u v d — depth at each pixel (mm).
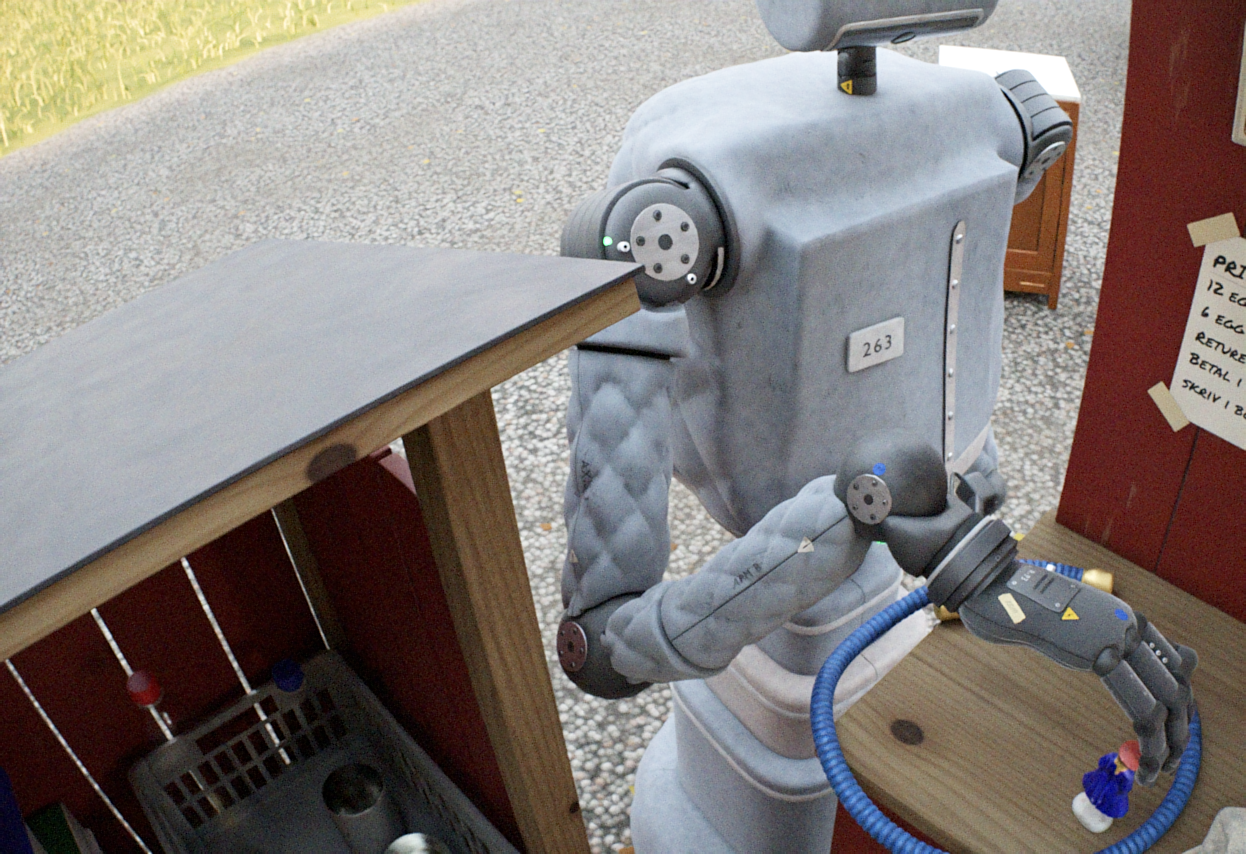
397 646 934
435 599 746
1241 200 578
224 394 492
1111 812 565
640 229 768
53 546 366
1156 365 693
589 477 786
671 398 819
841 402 936
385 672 1036
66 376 667
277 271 771
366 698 1053
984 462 1332
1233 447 663
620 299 499
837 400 933
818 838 1322
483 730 825
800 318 851
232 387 499
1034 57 2928
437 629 782
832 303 864
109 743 973
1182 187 612
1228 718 640
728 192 797
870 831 612
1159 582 766
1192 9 542
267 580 1053
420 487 604
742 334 878
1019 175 980
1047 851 583
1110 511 787
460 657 768
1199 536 720
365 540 833
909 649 1256
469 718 842
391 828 1031
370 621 971
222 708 1071
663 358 806
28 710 884
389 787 1136
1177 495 724
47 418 568
